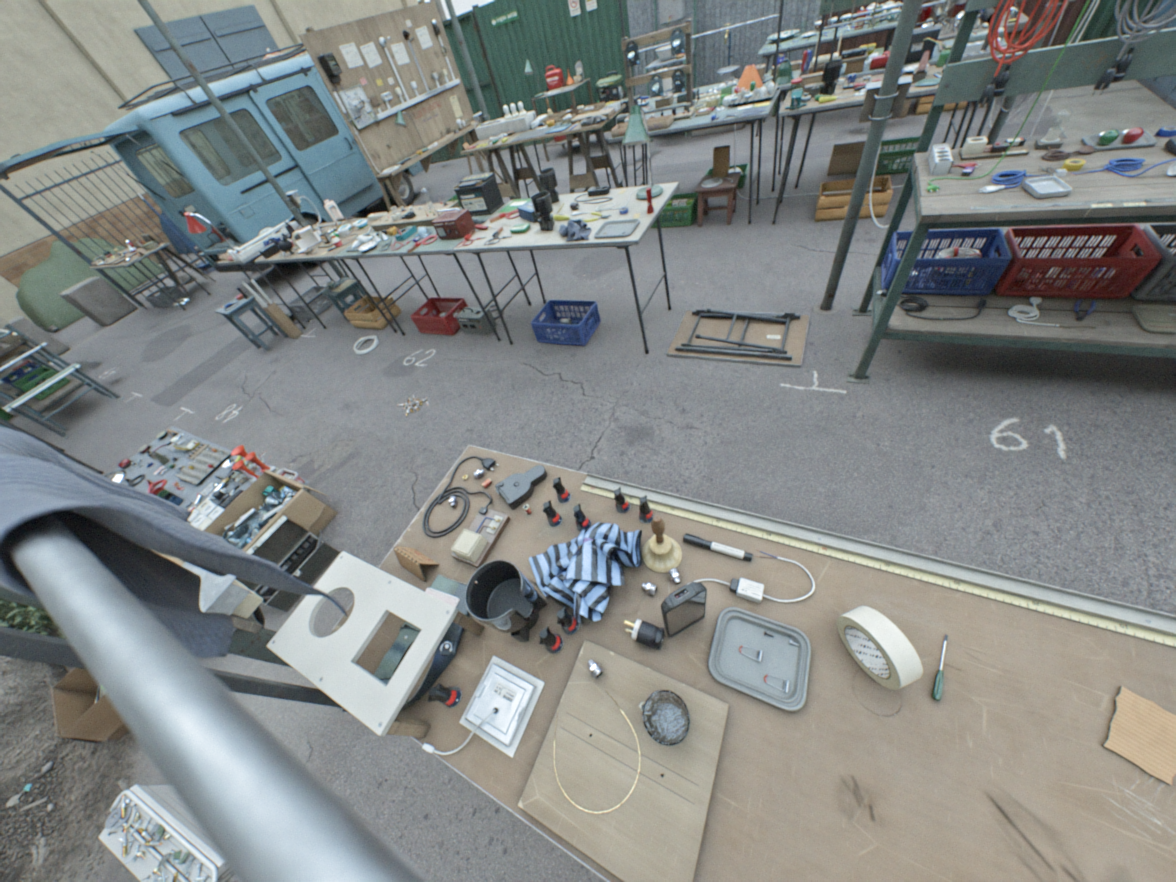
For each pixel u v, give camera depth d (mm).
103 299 5908
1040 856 445
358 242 2757
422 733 670
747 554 734
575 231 1908
